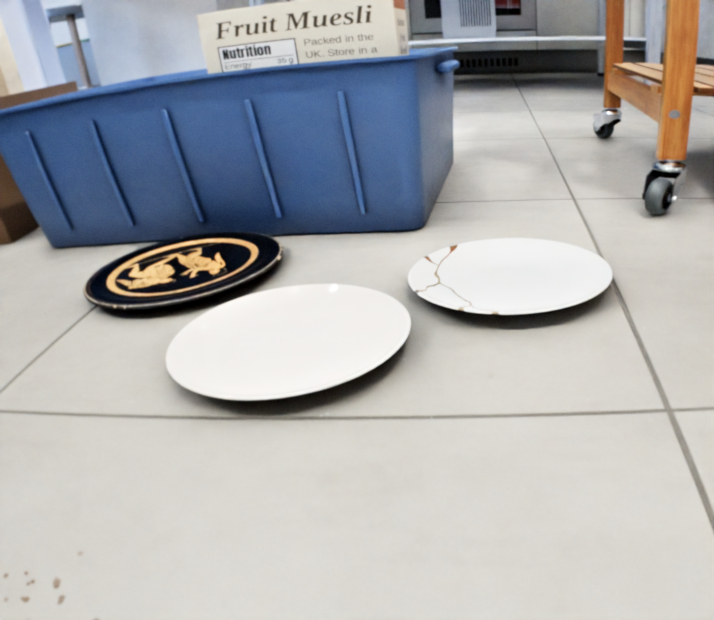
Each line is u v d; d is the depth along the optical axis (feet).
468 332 1.345
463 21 6.664
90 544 0.767
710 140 3.438
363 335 1.302
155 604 0.677
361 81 1.602
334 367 1.185
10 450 0.963
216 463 0.952
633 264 1.675
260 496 0.881
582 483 0.897
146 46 6.021
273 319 1.387
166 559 0.753
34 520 0.802
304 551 0.780
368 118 1.686
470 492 0.887
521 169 2.767
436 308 1.459
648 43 5.562
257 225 1.967
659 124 1.935
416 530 0.818
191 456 0.968
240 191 1.870
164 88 1.600
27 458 0.944
